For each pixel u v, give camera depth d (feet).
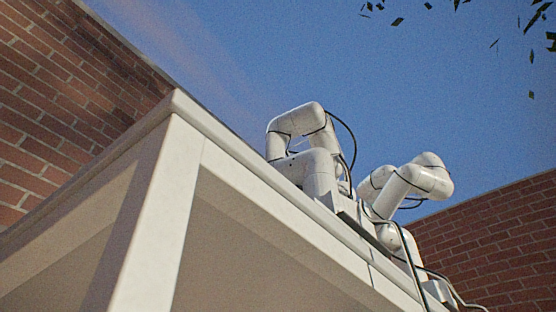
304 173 2.764
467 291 8.653
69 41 5.540
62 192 1.550
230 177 1.332
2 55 4.601
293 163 2.794
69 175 4.440
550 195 8.752
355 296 1.958
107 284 0.830
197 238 1.809
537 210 8.722
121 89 5.907
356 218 2.210
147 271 0.865
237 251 1.901
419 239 10.102
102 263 0.918
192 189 1.132
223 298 2.275
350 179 3.122
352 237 1.914
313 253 1.653
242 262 1.980
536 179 9.111
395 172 3.342
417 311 2.246
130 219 0.961
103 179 1.364
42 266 1.669
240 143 1.451
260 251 1.906
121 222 0.992
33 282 2.053
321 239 1.684
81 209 1.396
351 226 2.074
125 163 1.293
